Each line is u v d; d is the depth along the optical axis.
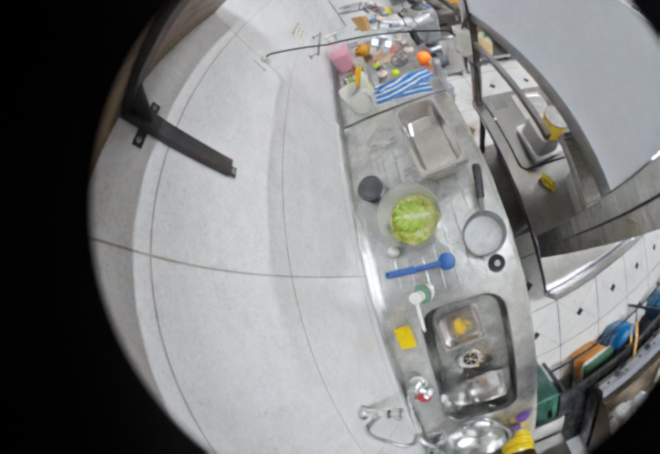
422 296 0.637
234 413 0.117
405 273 0.781
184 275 0.182
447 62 1.278
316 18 1.128
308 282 0.502
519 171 0.802
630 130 0.137
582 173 0.372
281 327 0.351
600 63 0.134
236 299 0.276
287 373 0.291
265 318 0.322
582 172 0.372
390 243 0.863
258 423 0.139
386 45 0.780
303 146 0.678
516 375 0.575
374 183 0.886
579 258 0.638
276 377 0.259
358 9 0.904
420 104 0.852
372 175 0.897
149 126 0.119
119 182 0.072
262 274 0.366
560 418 0.396
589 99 0.210
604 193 0.258
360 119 1.061
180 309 0.148
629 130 0.140
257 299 0.326
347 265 0.725
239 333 0.244
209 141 0.292
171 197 0.188
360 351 0.574
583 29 0.120
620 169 0.192
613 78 0.125
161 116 0.151
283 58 0.626
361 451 0.267
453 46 1.574
